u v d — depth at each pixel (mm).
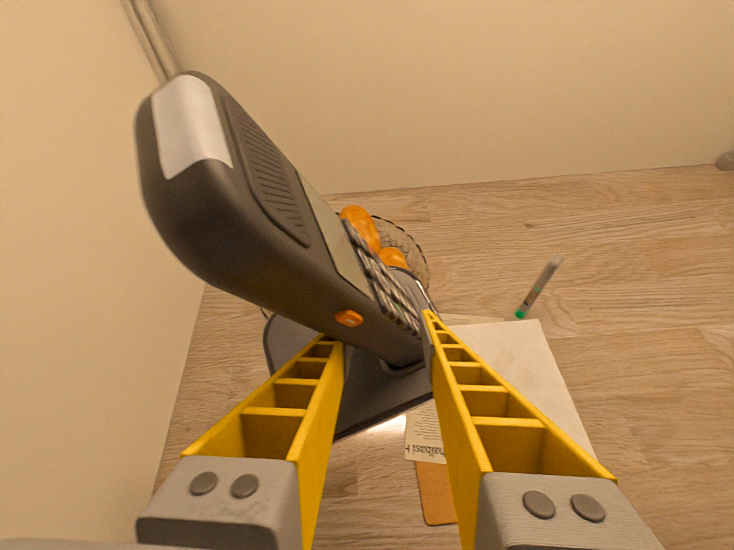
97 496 330
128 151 420
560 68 557
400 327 136
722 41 541
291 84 549
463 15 490
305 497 67
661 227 633
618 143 679
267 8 468
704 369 472
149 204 53
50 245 301
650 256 593
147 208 54
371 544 373
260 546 51
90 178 354
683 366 475
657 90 598
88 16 371
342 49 514
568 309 538
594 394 458
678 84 592
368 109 590
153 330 440
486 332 516
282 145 633
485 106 600
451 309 547
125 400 379
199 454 65
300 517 63
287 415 76
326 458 90
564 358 490
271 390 90
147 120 58
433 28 500
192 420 461
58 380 298
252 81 541
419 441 429
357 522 386
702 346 491
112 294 372
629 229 633
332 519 388
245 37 493
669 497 387
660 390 457
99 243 360
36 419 276
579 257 599
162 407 446
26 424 268
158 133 56
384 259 523
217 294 586
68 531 296
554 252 608
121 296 386
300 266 65
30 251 282
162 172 52
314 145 637
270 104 571
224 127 61
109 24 404
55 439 291
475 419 74
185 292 530
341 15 480
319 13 476
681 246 604
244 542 51
